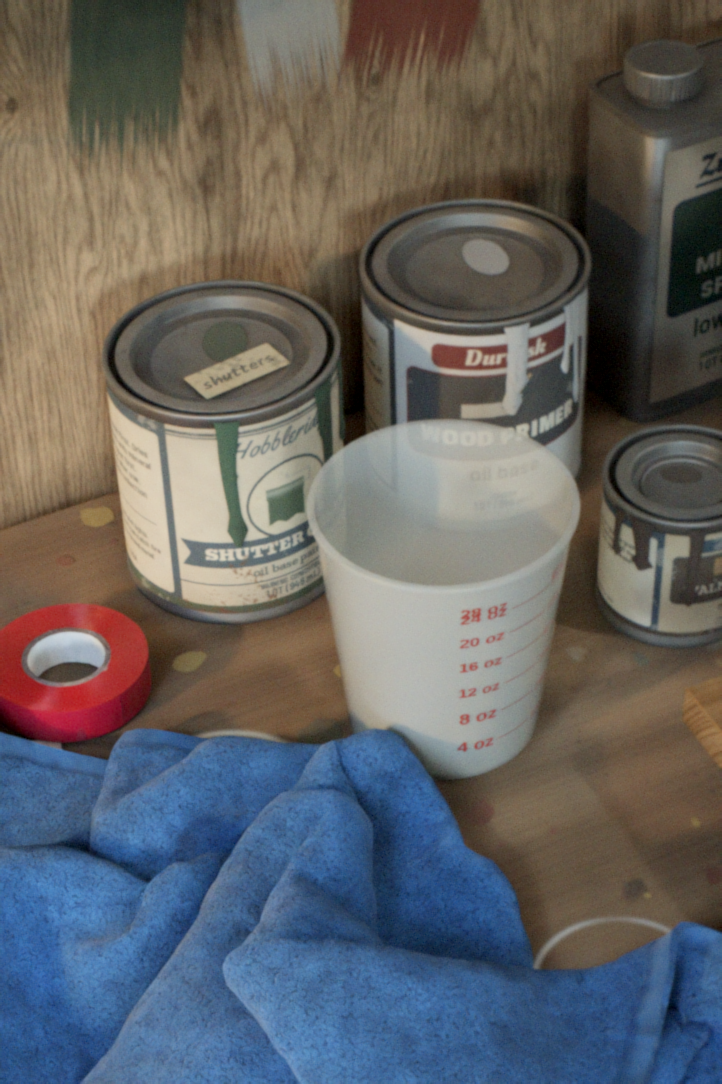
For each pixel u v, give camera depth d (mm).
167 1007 905
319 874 938
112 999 946
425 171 1145
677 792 1014
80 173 1068
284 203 1125
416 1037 856
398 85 1104
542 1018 899
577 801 1016
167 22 1032
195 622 1120
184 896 955
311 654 1097
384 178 1138
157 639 1114
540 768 1032
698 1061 906
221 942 927
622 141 1096
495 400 1089
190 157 1086
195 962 919
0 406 1140
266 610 1112
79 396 1155
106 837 985
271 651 1101
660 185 1092
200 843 997
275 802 972
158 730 1050
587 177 1187
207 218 1113
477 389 1084
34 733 1069
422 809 983
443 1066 853
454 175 1153
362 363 1212
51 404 1151
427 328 1068
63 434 1167
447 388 1087
